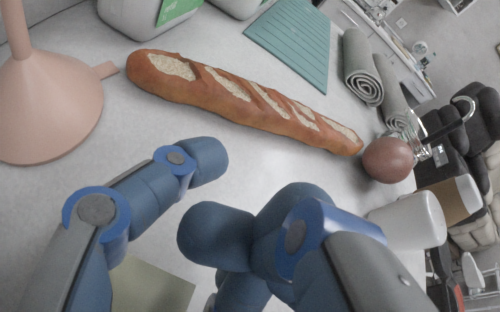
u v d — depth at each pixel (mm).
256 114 170
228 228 60
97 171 112
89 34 146
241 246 60
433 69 1771
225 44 229
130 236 53
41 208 86
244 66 227
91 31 148
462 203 176
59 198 94
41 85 84
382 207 211
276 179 178
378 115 377
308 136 199
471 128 1372
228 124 178
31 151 87
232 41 239
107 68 140
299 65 285
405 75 1454
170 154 75
